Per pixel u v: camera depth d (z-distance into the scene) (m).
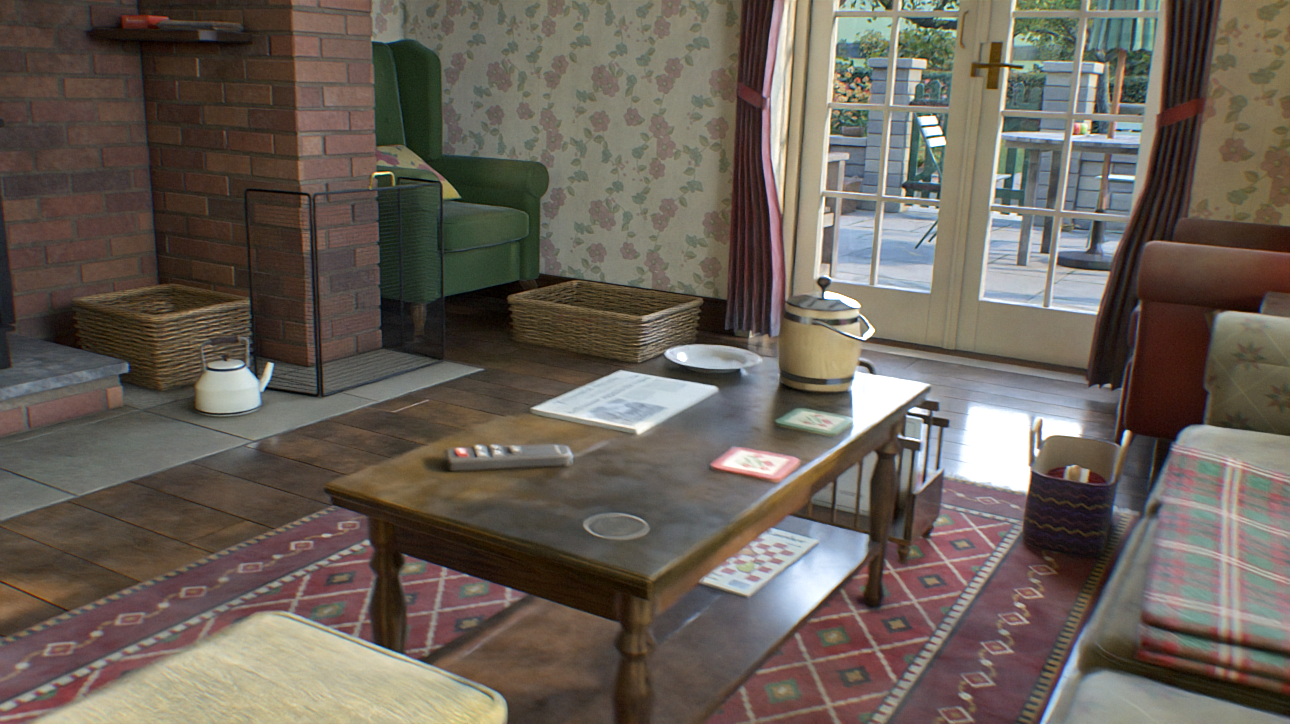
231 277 3.757
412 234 3.774
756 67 3.972
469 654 1.619
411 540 1.449
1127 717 0.959
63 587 2.081
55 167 3.573
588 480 1.484
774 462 1.566
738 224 4.110
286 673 1.096
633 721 1.303
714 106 4.194
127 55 3.728
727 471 1.531
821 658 1.910
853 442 1.701
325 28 3.490
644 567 1.226
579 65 4.462
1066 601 2.156
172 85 3.716
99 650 1.853
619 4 4.314
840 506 2.419
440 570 2.195
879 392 1.962
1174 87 3.335
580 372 3.721
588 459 1.566
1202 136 3.381
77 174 3.638
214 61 3.593
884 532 2.061
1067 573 2.282
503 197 4.492
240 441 2.908
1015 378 3.841
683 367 2.085
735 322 4.202
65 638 1.888
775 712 1.741
